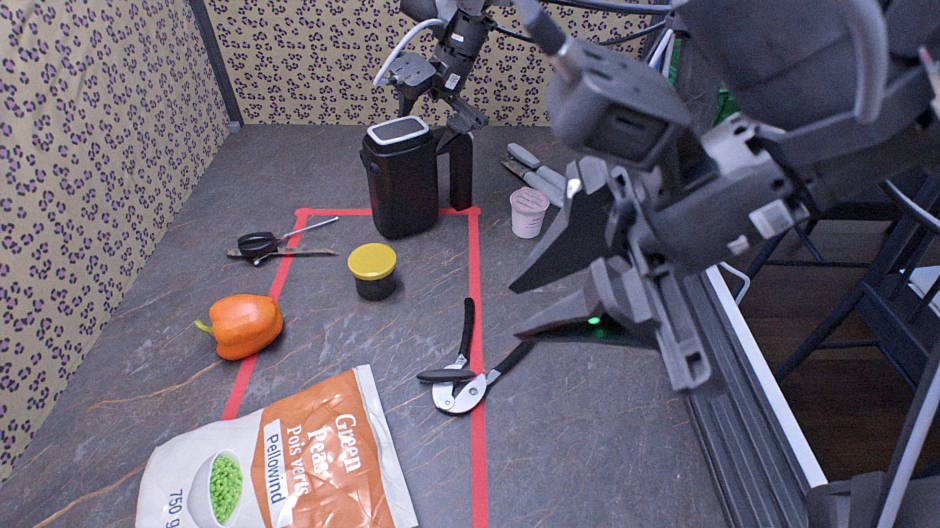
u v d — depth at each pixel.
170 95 0.859
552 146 1.057
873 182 0.202
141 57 0.781
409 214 0.801
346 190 0.938
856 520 0.356
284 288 0.759
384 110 1.089
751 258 1.853
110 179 0.713
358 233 0.851
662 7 0.601
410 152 0.728
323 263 0.798
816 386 1.466
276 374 0.651
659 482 0.557
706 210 0.218
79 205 0.655
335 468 0.504
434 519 0.527
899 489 0.304
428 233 0.853
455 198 0.880
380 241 0.837
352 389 0.578
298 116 1.098
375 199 0.786
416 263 0.801
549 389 0.640
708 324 0.680
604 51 0.205
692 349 0.206
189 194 0.921
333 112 1.091
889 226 1.947
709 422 0.577
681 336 0.217
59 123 0.622
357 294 0.752
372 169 0.731
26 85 0.575
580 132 0.186
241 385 0.638
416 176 0.761
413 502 0.539
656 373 0.659
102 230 0.698
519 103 1.079
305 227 0.861
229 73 1.029
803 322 1.638
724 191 0.213
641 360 0.673
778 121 0.199
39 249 0.593
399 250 0.822
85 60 0.665
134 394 0.628
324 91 1.058
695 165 0.221
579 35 0.980
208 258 0.804
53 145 0.613
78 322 0.654
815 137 0.186
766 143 0.207
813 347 1.300
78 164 0.653
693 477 0.562
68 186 0.637
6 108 0.549
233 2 0.935
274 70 1.026
